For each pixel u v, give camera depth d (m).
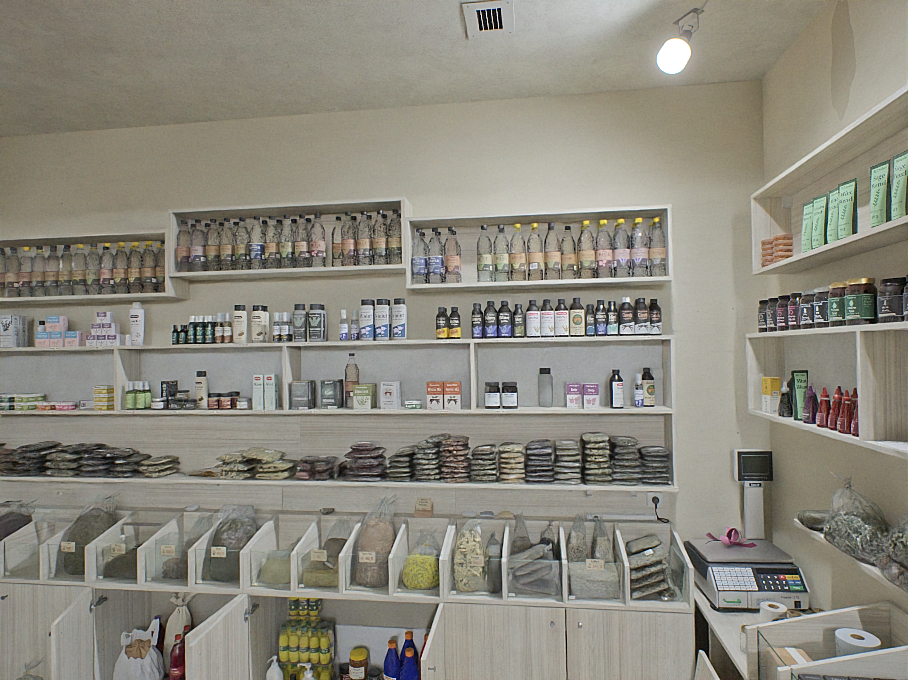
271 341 3.202
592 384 2.778
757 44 2.529
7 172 3.444
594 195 2.969
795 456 2.565
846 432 1.870
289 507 3.157
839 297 1.903
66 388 3.364
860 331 1.745
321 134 3.176
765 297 2.849
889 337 1.734
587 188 2.975
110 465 3.154
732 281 2.872
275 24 2.317
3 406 3.218
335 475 2.944
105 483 3.311
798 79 2.472
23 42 2.419
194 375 3.254
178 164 3.292
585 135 2.979
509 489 2.993
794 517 2.586
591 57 2.619
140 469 3.082
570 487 2.753
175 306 3.284
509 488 2.793
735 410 2.862
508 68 2.709
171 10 2.212
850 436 1.825
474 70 2.723
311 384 3.020
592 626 2.508
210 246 3.060
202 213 3.107
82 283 3.173
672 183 2.917
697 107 2.904
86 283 3.157
